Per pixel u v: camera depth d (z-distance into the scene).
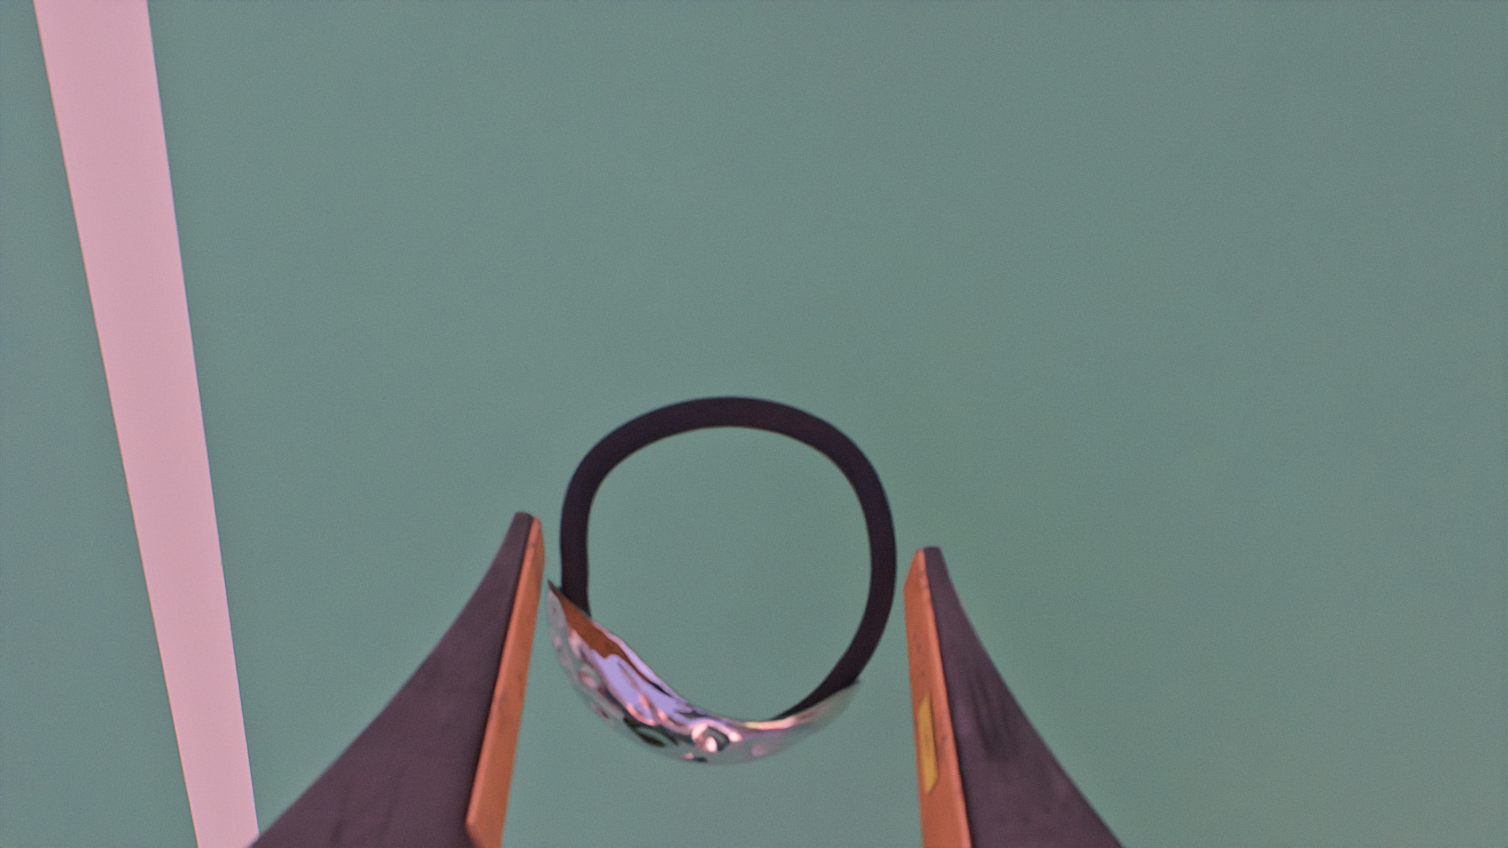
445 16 0.191
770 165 0.193
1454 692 0.224
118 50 0.209
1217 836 0.262
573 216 0.207
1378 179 0.172
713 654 0.266
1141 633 0.233
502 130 0.201
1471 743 0.230
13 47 0.214
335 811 0.116
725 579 0.251
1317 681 0.230
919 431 0.217
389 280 0.225
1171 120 0.174
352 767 0.121
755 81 0.185
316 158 0.213
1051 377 0.204
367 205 0.216
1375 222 0.176
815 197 0.195
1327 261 0.181
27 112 0.222
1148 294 0.191
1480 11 0.157
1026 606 0.236
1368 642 0.221
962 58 0.176
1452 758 0.233
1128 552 0.222
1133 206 0.183
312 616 0.292
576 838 0.322
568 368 0.227
